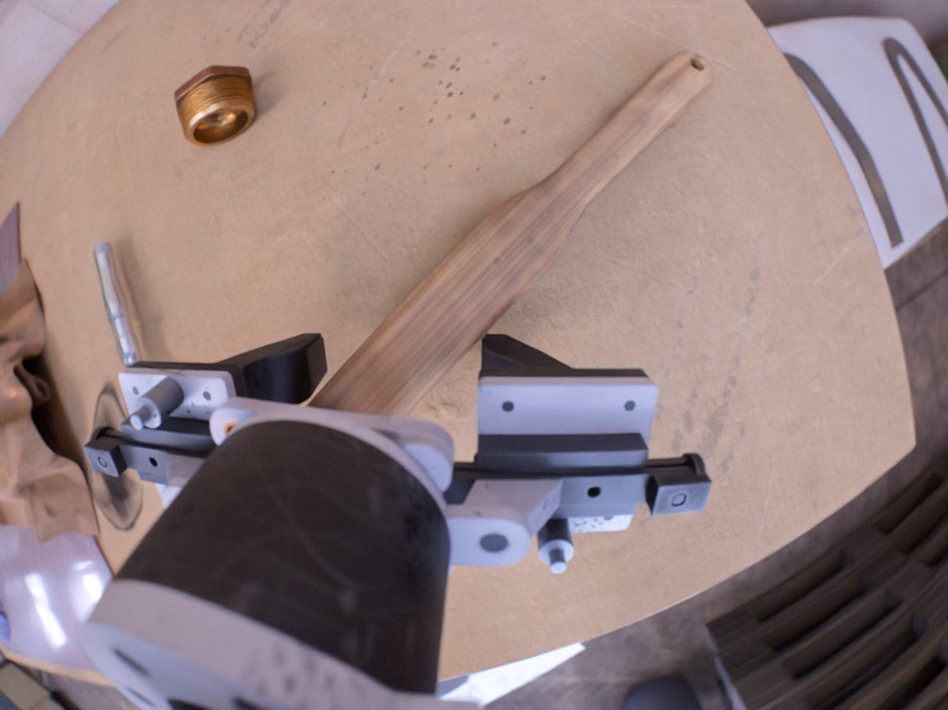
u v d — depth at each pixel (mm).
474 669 216
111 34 217
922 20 599
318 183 209
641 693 1080
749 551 202
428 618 59
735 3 186
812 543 1065
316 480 63
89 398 228
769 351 197
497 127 202
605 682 1133
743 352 198
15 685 1182
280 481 60
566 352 205
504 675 661
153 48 214
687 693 1018
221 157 212
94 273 223
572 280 203
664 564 206
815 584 1047
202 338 218
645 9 191
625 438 104
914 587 656
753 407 199
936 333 991
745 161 193
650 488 100
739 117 191
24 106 229
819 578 1045
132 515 230
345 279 210
